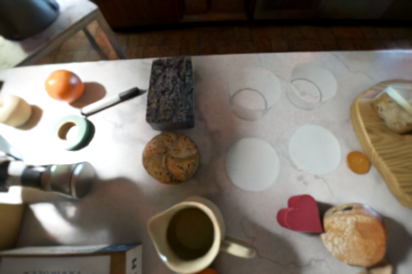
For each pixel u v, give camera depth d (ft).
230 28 5.964
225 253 1.092
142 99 1.527
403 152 1.246
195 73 1.634
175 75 1.436
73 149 1.335
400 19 5.688
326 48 5.647
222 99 1.529
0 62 2.037
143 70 1.647
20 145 1.357
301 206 1.054
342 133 1.410
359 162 1.302
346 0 5.089
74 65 1.672
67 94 1.359
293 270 1.051
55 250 0.956
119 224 1.152
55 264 0.851
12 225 1.069
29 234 1.111
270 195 1.230
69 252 0.896
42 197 1.208
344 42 5.768
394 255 1.066
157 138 1.242
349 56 1.729
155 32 5.888
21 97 1.399
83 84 1.586
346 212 0.973
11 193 1.212
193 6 5.378
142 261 1.070
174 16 5.302
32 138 1.381
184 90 1.401
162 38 5.780
